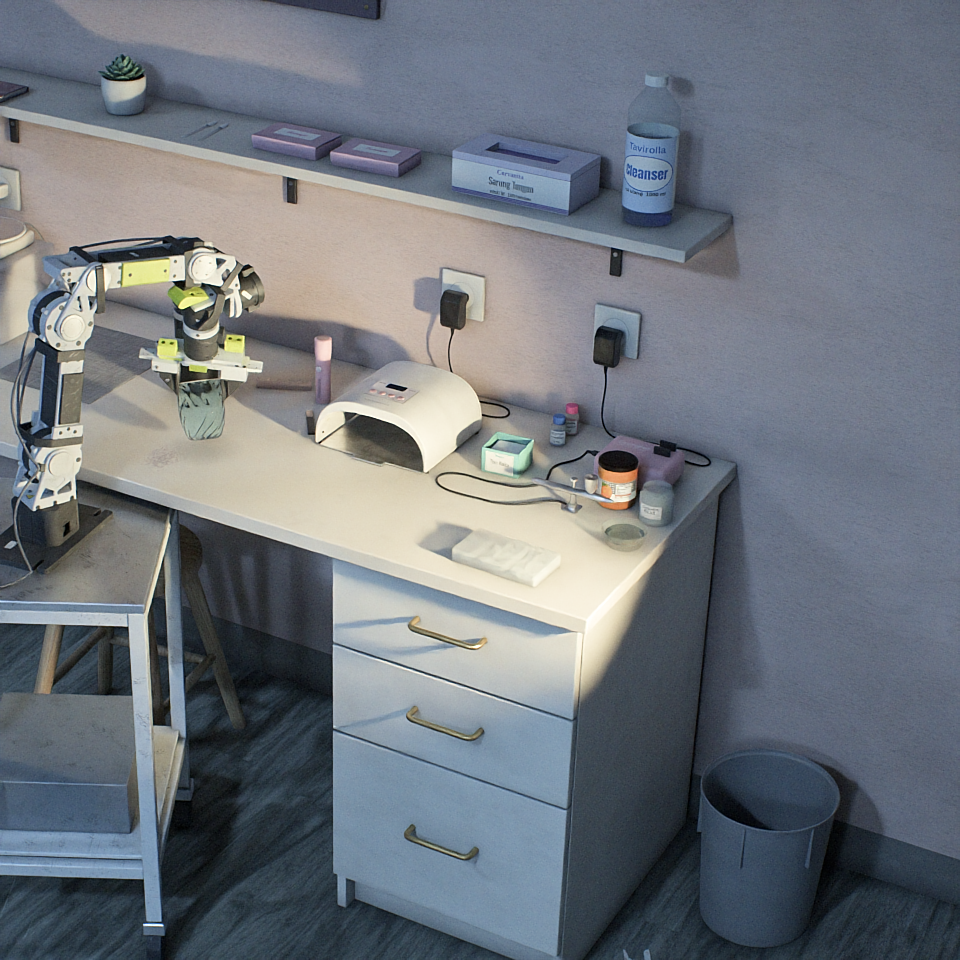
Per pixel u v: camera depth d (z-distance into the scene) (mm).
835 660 3546
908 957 3501
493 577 3112
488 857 3334
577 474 3423
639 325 3459
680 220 3262
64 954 3442
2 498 3386
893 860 3657
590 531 3249
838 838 3696
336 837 3489
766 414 3416
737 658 3645
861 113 3121
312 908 3573
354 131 3587
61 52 3835
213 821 3785
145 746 3221
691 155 3290
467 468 3430
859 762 3607
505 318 3592
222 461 3425
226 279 3241
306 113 3621
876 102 3102
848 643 3519
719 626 3636
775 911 3469
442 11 3404
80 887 3602
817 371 3337
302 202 3704
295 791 3877
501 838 3302
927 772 3546
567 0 3285
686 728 3675
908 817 3604
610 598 3077
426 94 3485
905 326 3229
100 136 3610
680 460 3384
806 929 3561
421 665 3235
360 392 3454
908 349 3242
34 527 3221
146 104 3723
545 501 3328
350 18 3497
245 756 3972
